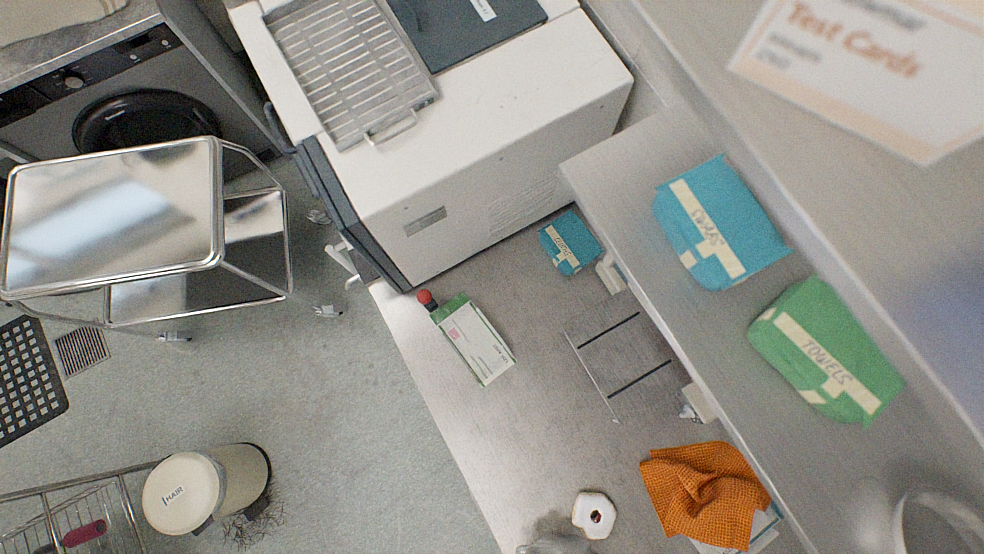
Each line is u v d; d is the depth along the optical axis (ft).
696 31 1.069
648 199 2.024
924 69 0.814
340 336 6.512
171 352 6.490
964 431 0.861
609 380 3.189
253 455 5.845
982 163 0.974
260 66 2.462
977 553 1.641
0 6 4.371
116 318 5.359
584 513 3.101
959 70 0.785
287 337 6.519
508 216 3.251
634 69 2.610
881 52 0.829
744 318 1.886
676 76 1.089
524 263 3.667
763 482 1.773
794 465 1.742
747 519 3.049
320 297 6.659
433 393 3.424
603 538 3.102
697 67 1.044
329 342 6.493
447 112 2.374
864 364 1.686
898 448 1.752
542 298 3.593
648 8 1.087
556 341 3.507
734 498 3.051
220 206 4.313
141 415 6.279
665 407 3.374
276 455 6.123
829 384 1.670
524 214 3.391
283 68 2.457
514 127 2.347
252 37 2.510
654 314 1.921
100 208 4.308
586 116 2.491
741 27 1.070
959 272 0.916
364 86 2.417
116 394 6.355
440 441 6.137
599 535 3.071
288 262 5.466
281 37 2.503
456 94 2.401
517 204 3.133
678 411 3.366
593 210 2.015
